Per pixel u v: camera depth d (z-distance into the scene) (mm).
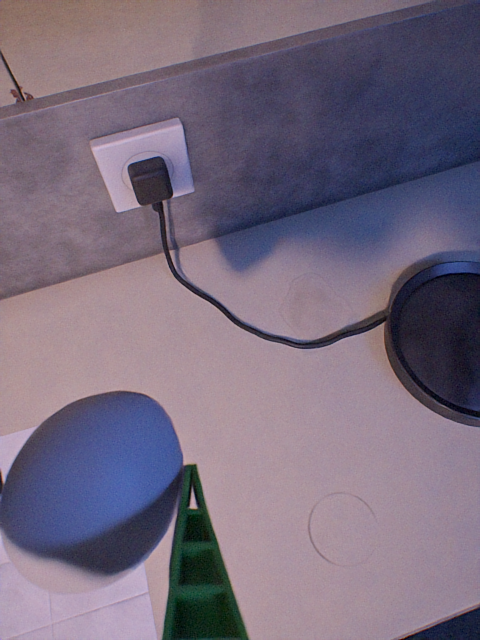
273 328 545
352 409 496
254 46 432
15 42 371
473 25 471
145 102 428
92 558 160
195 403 506
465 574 421
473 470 462
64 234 524
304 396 505
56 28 372
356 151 563
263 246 601
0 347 548
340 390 506
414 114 544
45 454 164
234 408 502
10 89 399
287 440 484
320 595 418
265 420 494
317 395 505
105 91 410
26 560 163
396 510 448
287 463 473
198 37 413
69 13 367
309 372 518
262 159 527
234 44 428
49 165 449
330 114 505
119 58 406
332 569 427
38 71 394
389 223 610
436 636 1131
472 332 510
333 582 422
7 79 391
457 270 543
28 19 361
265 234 610
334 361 523
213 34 415
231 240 607
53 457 162
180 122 446
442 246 589
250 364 525
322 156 552
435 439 478
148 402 181
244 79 440
